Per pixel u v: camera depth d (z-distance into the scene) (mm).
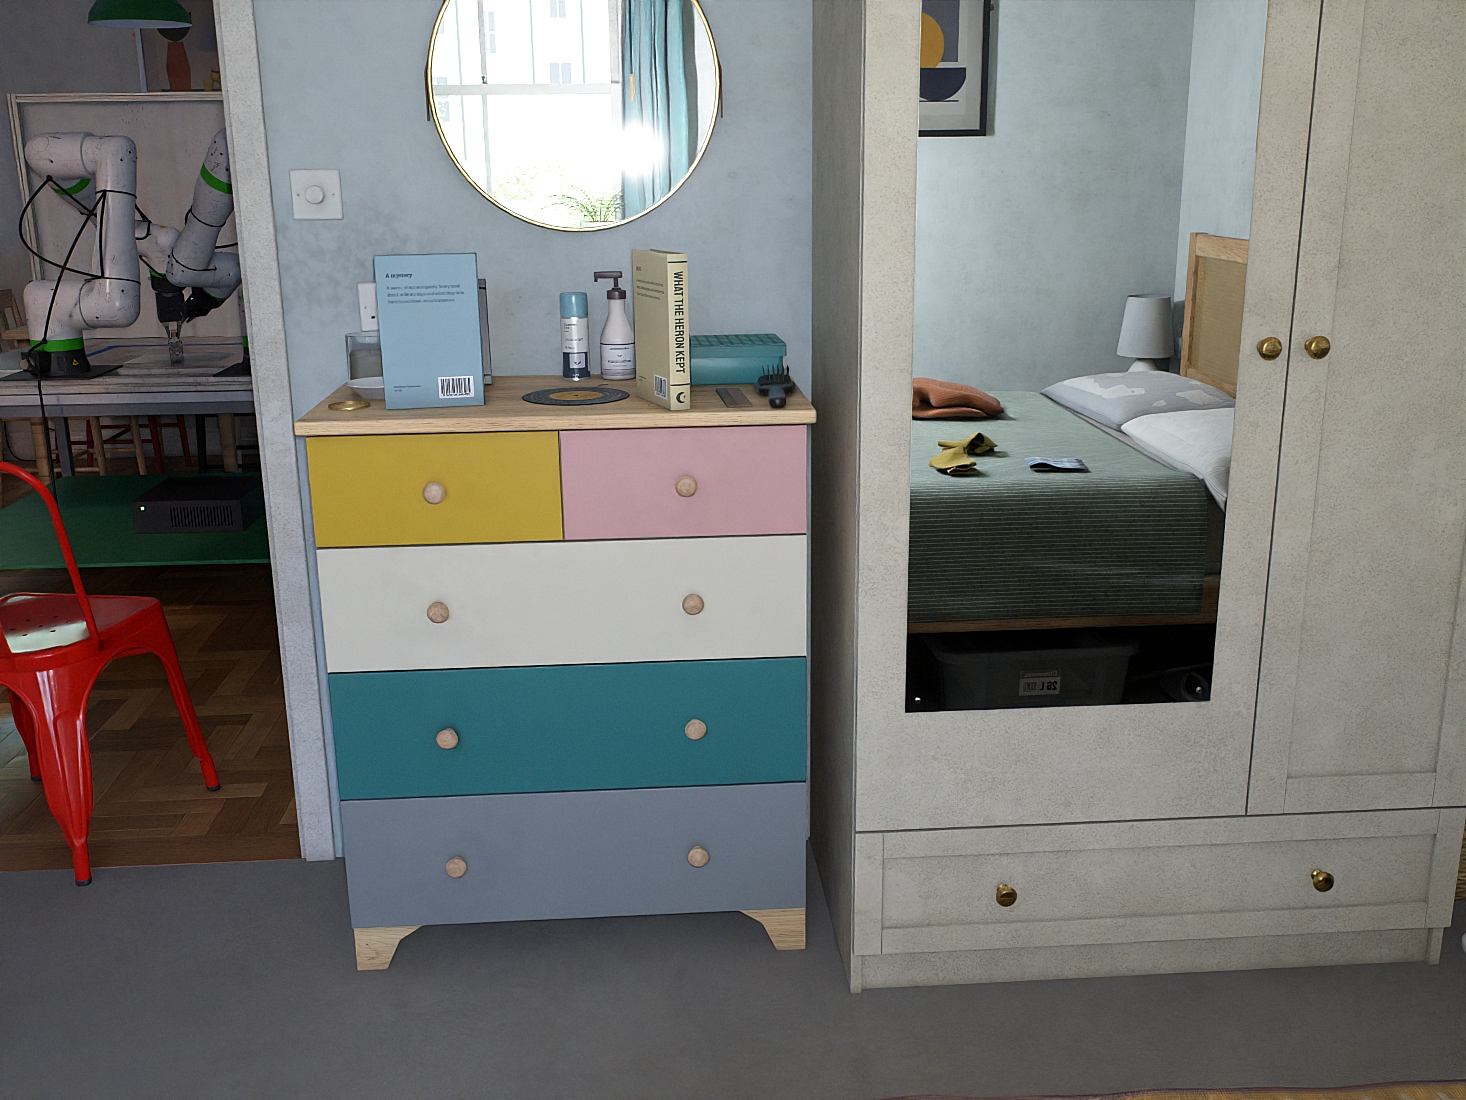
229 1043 2217
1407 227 2039
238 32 2375
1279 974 2368
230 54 2384
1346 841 2303
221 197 3902
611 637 2262
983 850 2252
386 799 2311
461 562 2212
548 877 2367
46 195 4983
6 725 3489
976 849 2251
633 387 2407
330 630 2227
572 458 2180
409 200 2483
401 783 2304
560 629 2253
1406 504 2153
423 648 2245
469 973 2400
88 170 3886
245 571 4780
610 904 2389
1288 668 2204
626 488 2199
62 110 4914
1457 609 2199
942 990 2335
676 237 2532
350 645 2235
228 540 4278
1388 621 2203
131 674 3827
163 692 3694
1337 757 2261
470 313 2207
